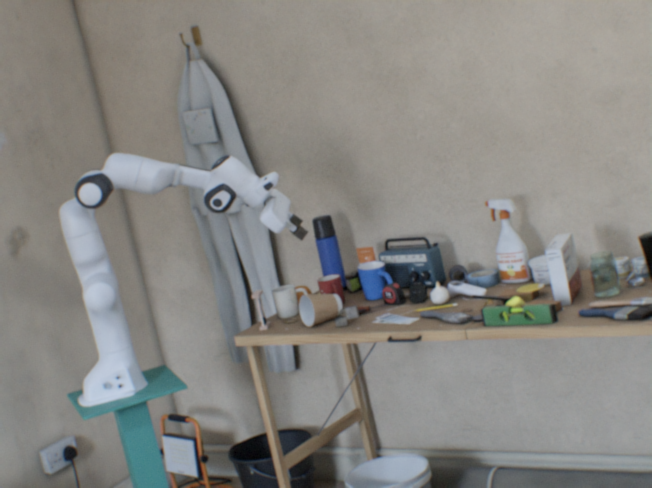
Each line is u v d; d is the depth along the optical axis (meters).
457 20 4.803
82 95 5.738
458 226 5.027
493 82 4.793
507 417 5.137
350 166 5.210
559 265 4.382
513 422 5.128
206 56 5.436
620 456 4.915
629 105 4.549
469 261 5.042
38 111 5.558
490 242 4.973
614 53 4.528
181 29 5.467
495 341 5.075
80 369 5.651
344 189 5.254
